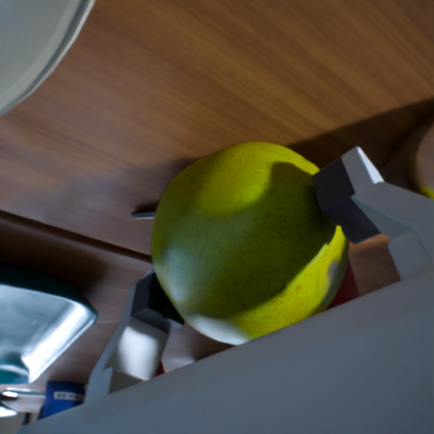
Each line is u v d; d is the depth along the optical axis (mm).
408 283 56
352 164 90
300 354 61
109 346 123
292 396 58
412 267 63
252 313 98
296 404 57
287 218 96
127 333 124
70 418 102
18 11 81
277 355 64
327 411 53
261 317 99
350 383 53
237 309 98
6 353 352
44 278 205
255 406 62
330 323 61
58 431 101
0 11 82
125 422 83
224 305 98
